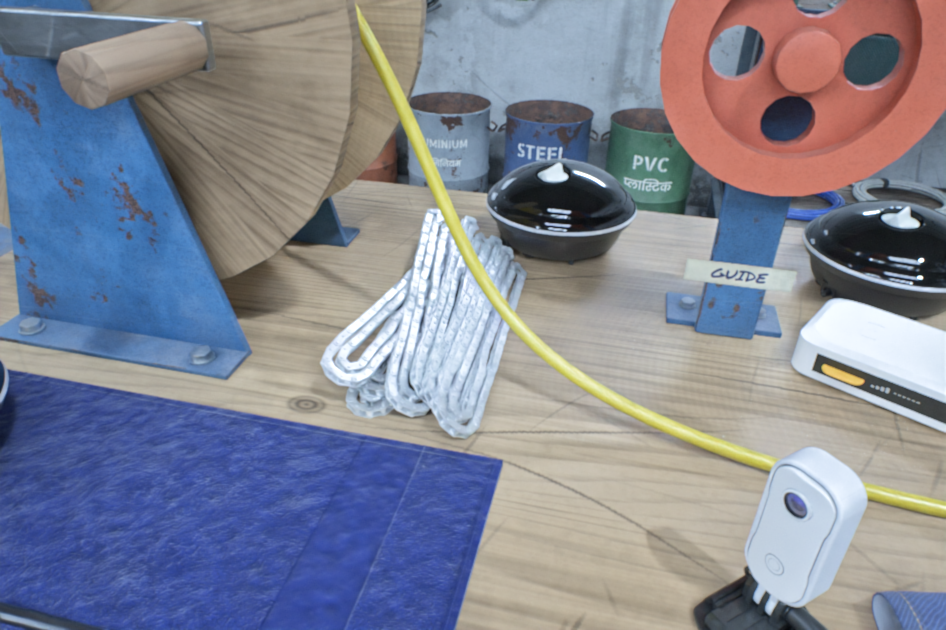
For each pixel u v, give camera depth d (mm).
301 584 308
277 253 592
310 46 366
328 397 428
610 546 335
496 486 365
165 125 411
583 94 2800
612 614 304
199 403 420
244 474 364
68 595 301
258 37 370
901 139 369
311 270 567
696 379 451
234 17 367
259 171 412
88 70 276
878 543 340
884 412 426
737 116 392
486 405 424
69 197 429
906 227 499
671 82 381
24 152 420
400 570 315
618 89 2758
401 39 474
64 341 467
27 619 287
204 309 450
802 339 448
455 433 390
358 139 519
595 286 553
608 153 2648
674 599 311
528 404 426
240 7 364
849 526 254
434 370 416
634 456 388
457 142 2661
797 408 427
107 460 371
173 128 411
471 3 2724
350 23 356
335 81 372
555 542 336
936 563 330
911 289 483
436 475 366
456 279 508
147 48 299
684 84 380
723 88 386
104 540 326
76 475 362
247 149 406
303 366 455
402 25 469
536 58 2772
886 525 350
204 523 336
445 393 402
